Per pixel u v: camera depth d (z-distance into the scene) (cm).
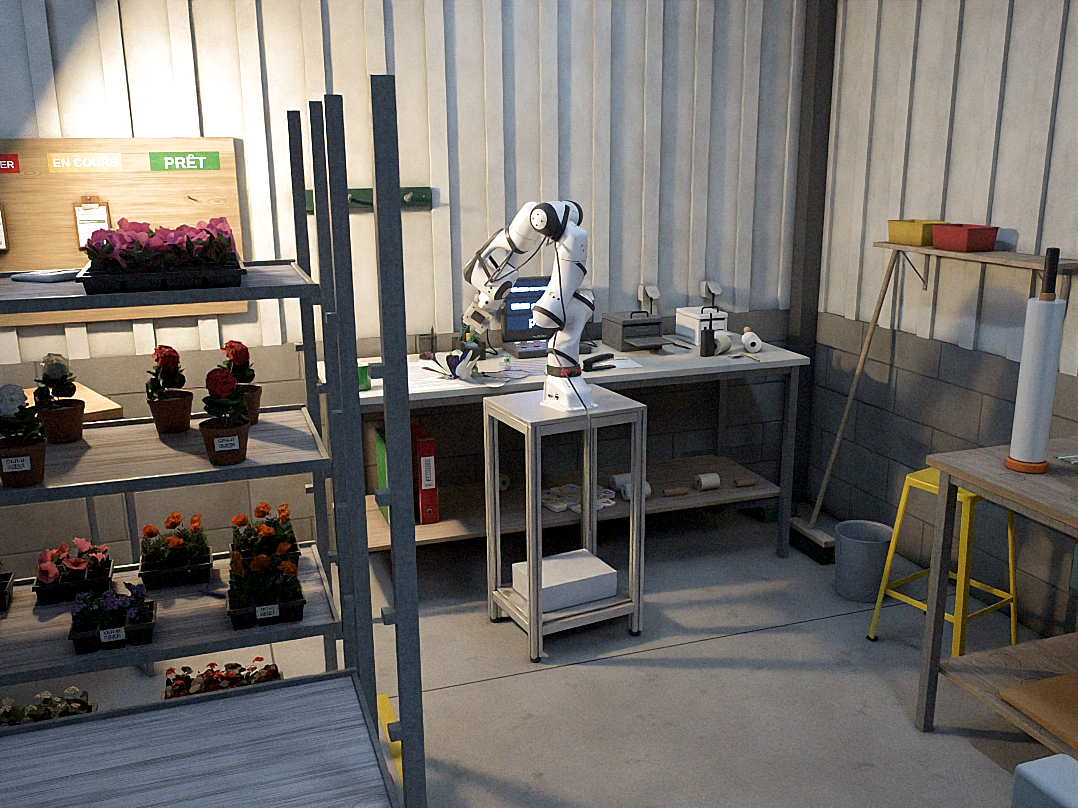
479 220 433.3
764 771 291.2
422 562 441.2
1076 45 334.2
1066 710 275.6
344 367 204.9
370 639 221.5
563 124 435.1
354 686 219.4
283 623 249.1
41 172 370.9
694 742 305.7
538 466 335.6
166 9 375.0
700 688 336.1
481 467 459.3
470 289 439.5
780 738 307.3
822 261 478.1
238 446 233.6
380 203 146.6
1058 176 346.0
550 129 431.5
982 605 394.0
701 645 365.1
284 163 401.7
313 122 216.5
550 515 413.0
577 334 348.4
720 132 460.0
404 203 416.9
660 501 427.8
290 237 409.4
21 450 218.6
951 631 373.4
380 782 186.1
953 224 383.0
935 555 296.2
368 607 219.5
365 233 418.9
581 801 278.8
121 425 271.5
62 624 249.9
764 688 335.7
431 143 416.5
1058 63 340.1
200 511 422.4
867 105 436.0
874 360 447.5
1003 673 301.3
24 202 371.4
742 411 497.9
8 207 370.1
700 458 486.0
